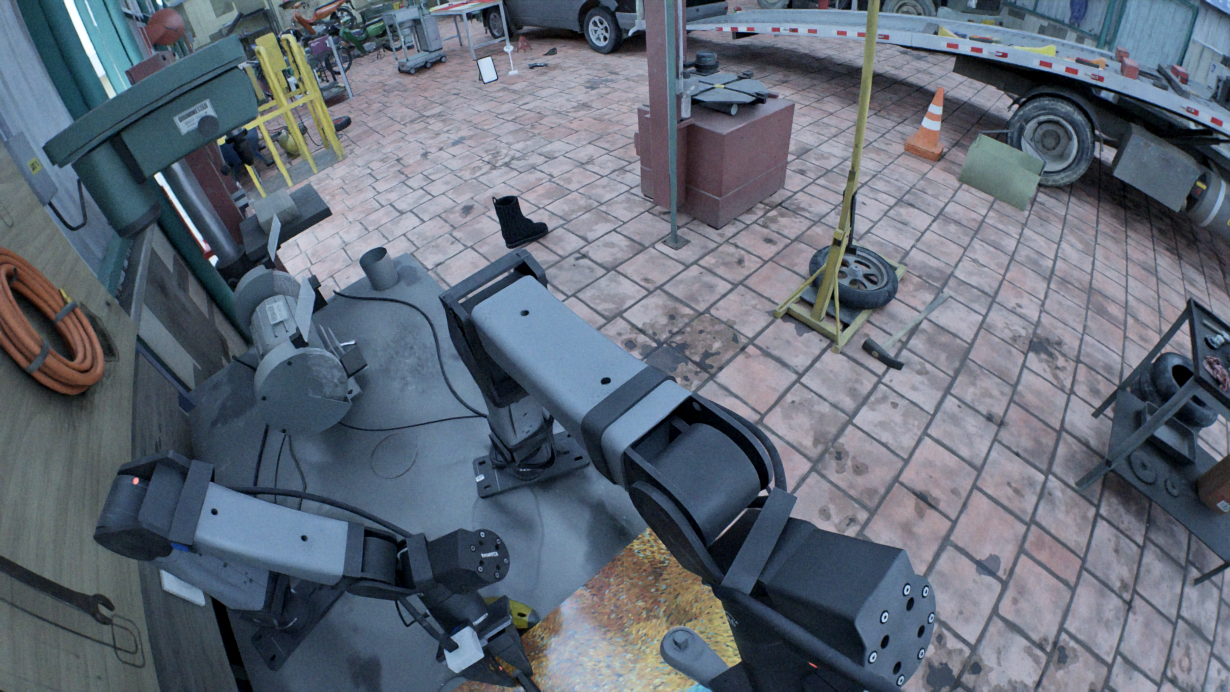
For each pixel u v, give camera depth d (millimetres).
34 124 837
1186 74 1881
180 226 1766
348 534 419
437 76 5867
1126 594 1030
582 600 605
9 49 673
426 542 476
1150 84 1824
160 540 288
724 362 1957
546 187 3108
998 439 1548
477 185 3252
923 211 2629
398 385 902
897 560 174
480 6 5761
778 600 205
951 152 3214
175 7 6623
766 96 2189
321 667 547
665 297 2254
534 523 692
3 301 319
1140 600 996
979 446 1542
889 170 3000
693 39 5960
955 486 1455
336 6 7746
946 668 1068
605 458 268
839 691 210
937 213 2606
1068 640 1008
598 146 3499
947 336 1927
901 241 2425
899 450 1588
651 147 2385
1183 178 1813
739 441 247
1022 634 1071
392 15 5494
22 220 445
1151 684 794
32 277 401
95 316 610
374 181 3583
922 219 2566
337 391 757
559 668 544
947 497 1434
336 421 771
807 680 232
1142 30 3466
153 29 2677
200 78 786
